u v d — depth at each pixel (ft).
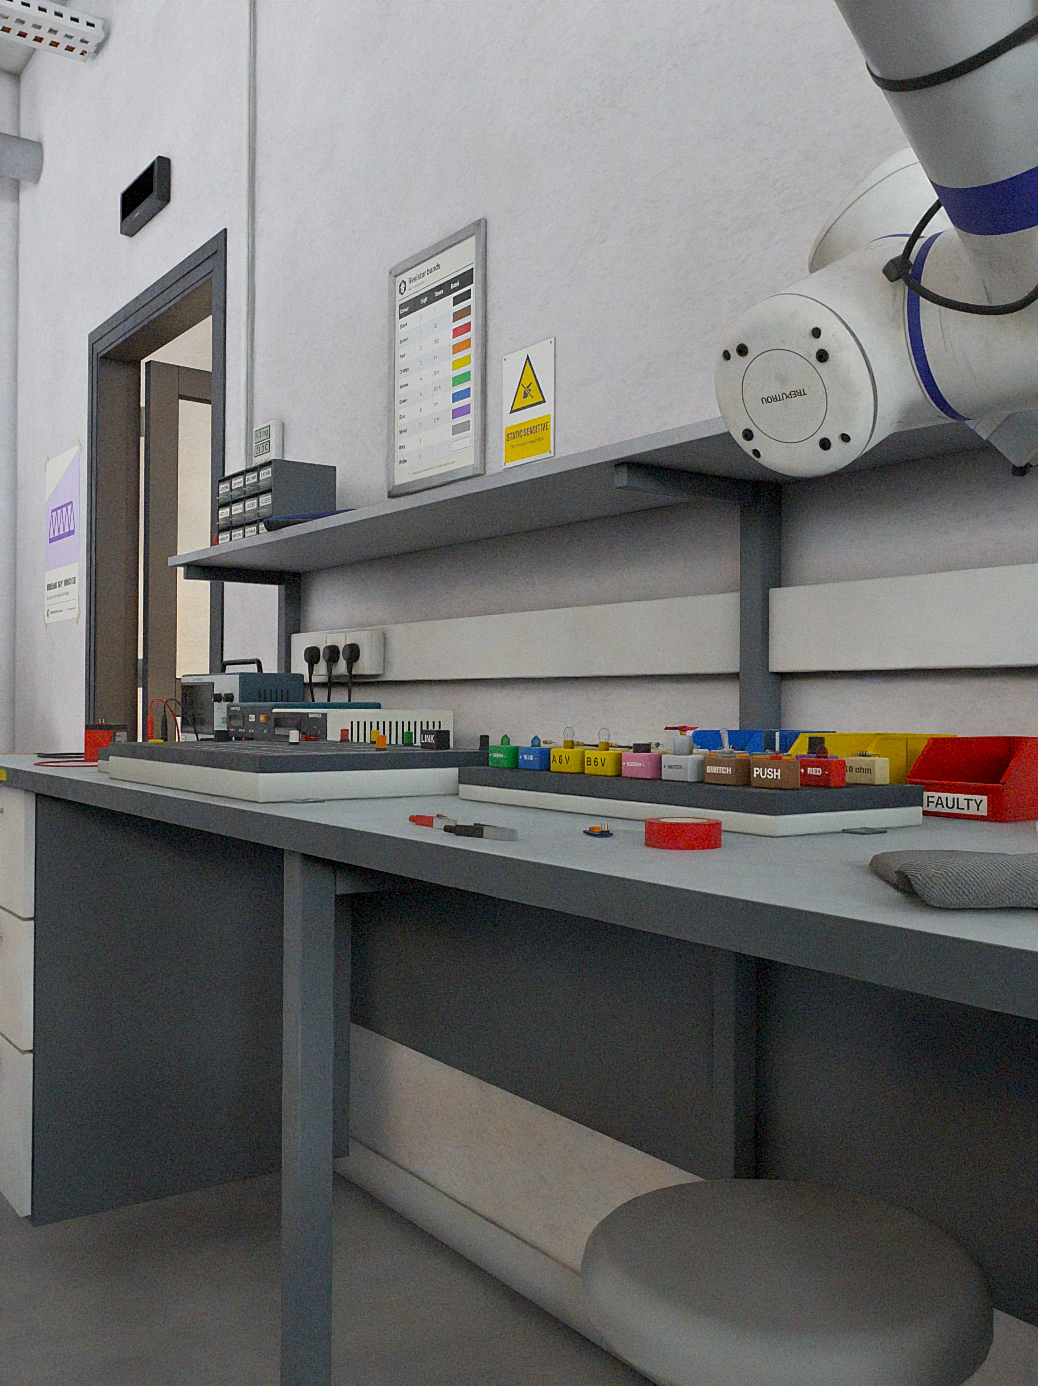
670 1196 3.747
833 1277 3.223
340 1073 7.944
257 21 10.231
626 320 6.412
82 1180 7.012
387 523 6.755
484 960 7.169
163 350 17.548
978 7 1.586
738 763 3.576
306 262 9.444
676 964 5.867
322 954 4.179
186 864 7.367
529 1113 7.021
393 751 4.802
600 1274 3.277
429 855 3.162
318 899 4.171
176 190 11.703
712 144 5.916
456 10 7.765
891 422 2.216
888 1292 3.142
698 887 2.410
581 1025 6.440
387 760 4.625
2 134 15.278
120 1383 6.088
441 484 7.806
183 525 17.704
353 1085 8.704
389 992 8.048
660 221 6.209
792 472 2.281
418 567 8.065
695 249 6.003
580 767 4.196
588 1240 3.510
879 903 2.228
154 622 13.777
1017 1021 4.434
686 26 6.071
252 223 10.269
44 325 15.357
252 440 10.223
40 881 6.888
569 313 6.801
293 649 9.254
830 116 5.337
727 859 2.848
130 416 13.802
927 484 4.919
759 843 3.181
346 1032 7.969
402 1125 8.155
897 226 2.458
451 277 7.746
